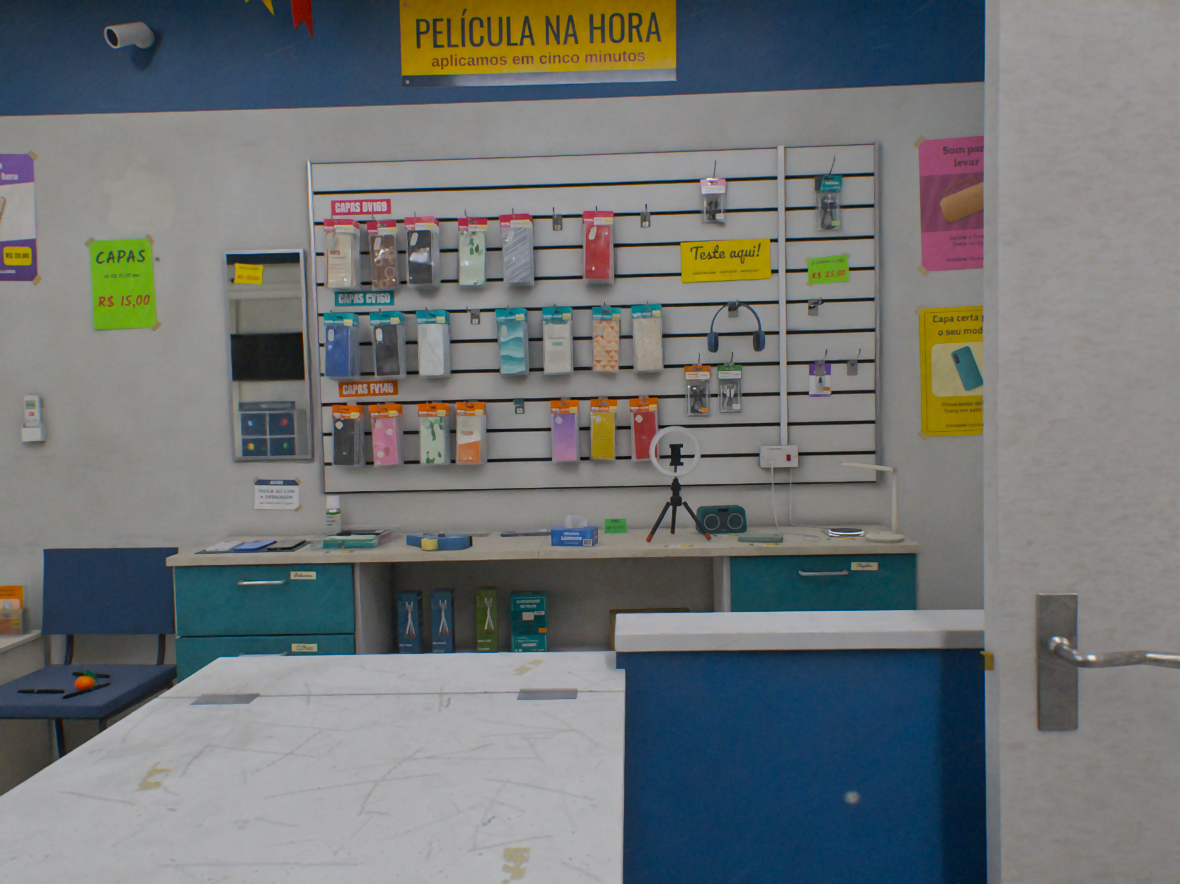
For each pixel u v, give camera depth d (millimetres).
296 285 3187
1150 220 1022
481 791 867
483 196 3144
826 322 3121
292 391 3207
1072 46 1014
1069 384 1033
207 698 1161
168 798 873
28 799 882
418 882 708
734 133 3118
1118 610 1045
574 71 3126
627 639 1228
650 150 3132
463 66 3140
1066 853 1060
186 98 3185
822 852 1245
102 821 829
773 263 3117
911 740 1232
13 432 3271
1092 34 1013
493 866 729
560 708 1091
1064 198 1023
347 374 3092
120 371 3244
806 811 1243
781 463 3118
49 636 3305
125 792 889
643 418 3072
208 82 3179
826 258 3108
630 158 3118
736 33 3101
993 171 1035
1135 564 1042
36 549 3290
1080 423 1035
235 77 3175
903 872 1242
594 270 3039
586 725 1033
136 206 3212
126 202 3212
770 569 2770
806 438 3144
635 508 3198
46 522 3283
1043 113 1018
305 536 3205
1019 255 1027
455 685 1189
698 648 1225
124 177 3208
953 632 1211
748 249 3114
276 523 3251
